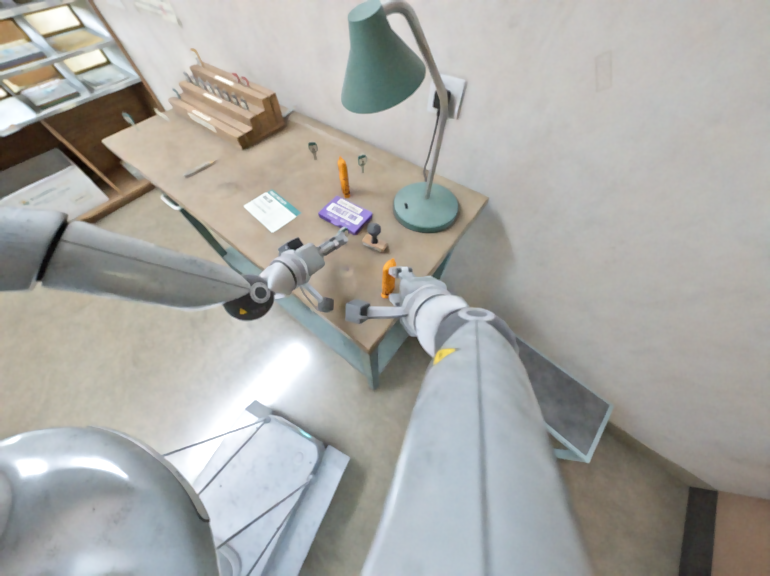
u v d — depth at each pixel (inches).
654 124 17.25
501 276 36.17
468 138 25.68
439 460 3.70
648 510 40.77
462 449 3.75
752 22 12.84
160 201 80.15
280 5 28.50
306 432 44.23
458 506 3.02
